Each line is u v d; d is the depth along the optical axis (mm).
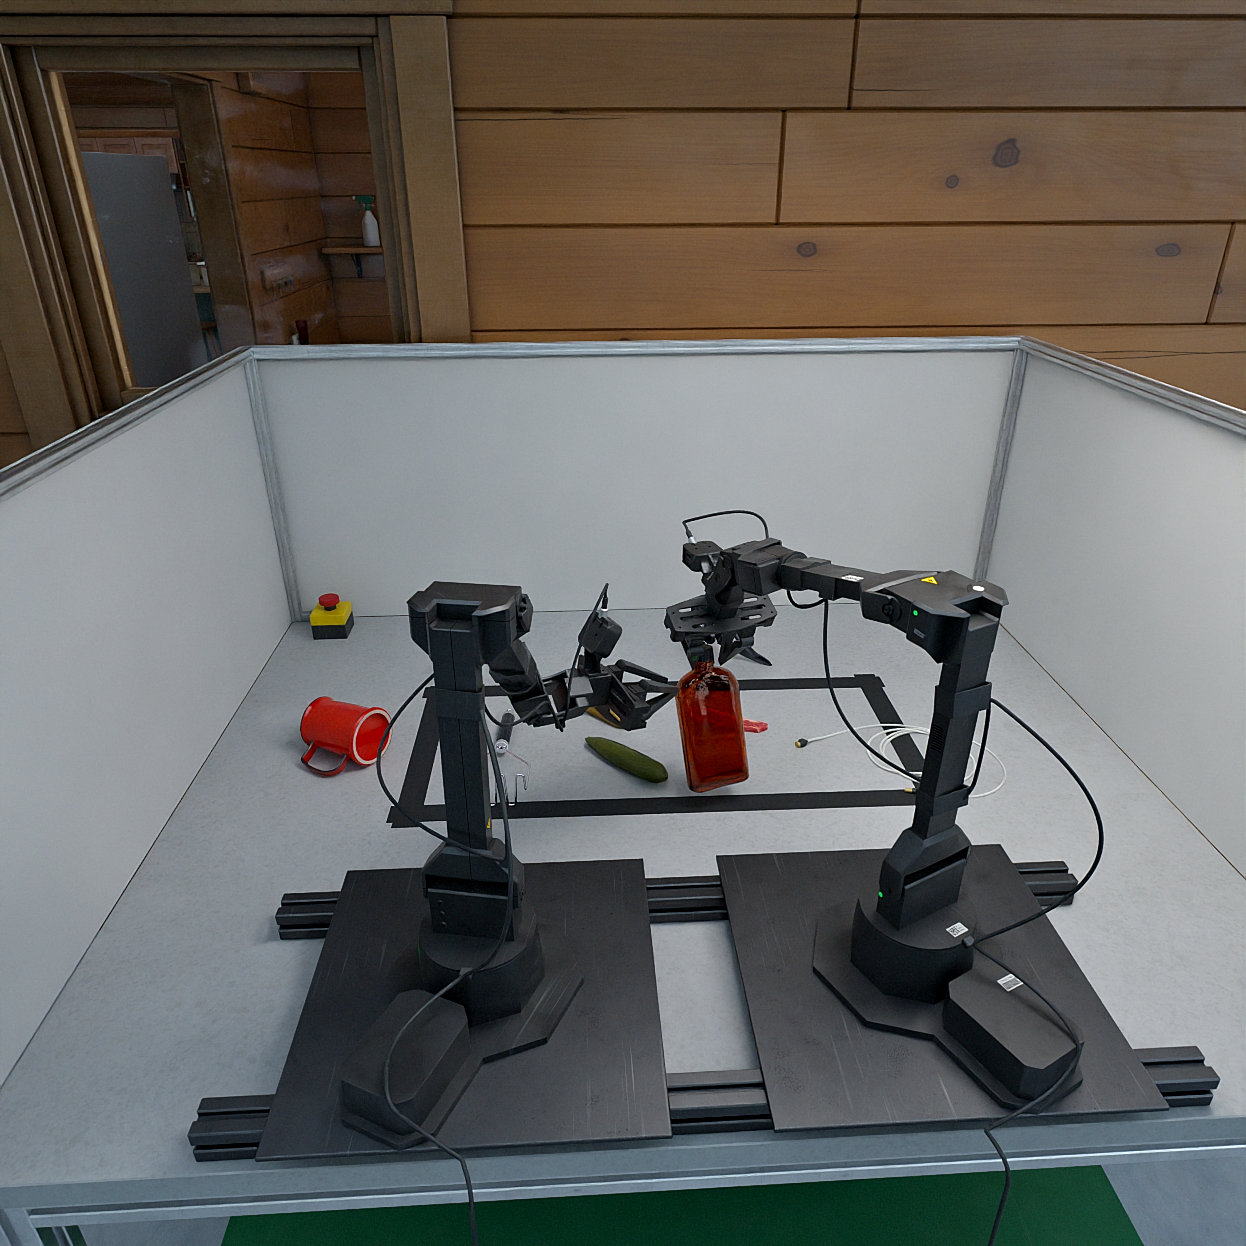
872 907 982
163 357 4159
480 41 1535
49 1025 1002
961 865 964
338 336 4659
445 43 1518
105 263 2402
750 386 1760
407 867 1229
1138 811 1331
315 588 1896
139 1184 852
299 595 1899
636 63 1558
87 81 6924
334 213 4437
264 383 1706
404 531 1852
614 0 1516
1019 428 1784
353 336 4696
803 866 1160
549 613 1942
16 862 969
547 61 1552
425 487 1813
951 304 1757
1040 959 1021
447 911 935
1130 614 1439
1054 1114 854
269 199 3700
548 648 1798
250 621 1670
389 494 1815
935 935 945
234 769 1434
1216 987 1043
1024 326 1785
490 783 1398
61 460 1044
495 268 1695
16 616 981
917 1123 848
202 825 1310
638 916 1083
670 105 1588
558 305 1729
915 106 1604
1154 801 1352
